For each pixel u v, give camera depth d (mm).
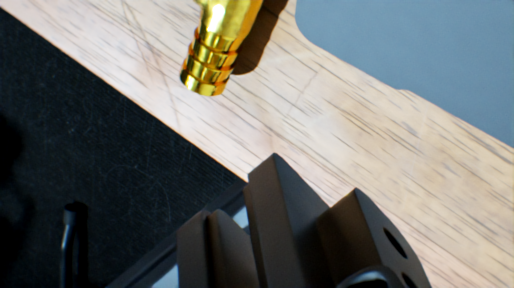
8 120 1611
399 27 261
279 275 133
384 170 309
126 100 1486
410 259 153
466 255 307
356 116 306
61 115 1556
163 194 1522
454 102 268
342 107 307
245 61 317
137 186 1540
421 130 298
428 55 262
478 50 251
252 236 148
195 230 158
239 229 165
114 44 338
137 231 1575
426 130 297
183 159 1479
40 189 1638
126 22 332
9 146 1633
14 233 1706
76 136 1558
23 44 1536
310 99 311
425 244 312
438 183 302
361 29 269
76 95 1526
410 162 304
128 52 336
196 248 154
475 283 309
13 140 1623
